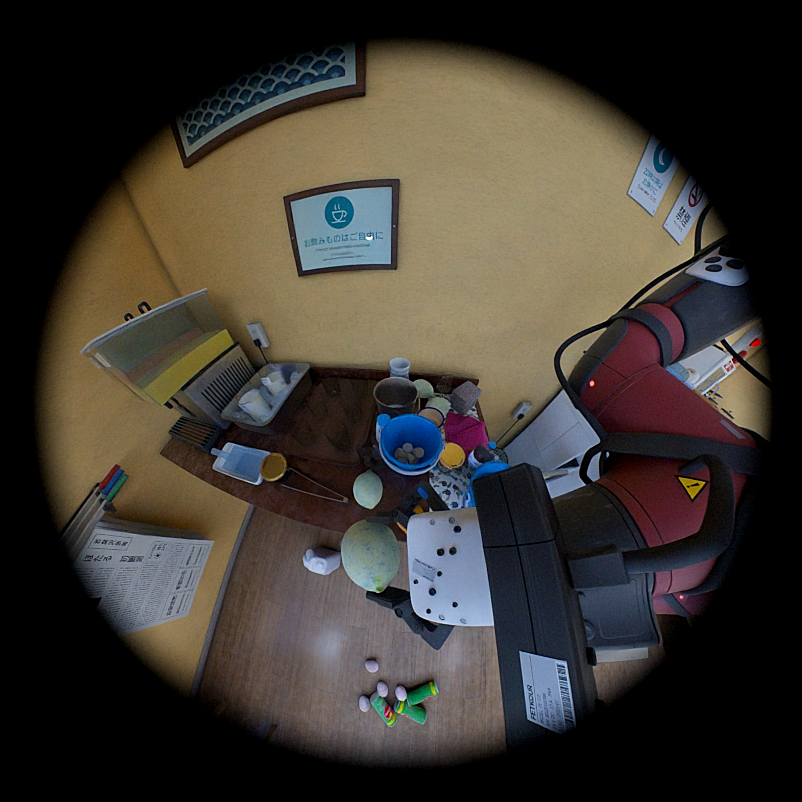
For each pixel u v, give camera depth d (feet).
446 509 0.445
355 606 1.954
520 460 3.001
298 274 1.282
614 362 0.259
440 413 1.548
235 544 2.193
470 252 1.123
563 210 0.631
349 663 1.141
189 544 1.043
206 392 1.231
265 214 0.805
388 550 0.462
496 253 1.083
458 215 0.894
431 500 0.483
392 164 0.616
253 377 1.855
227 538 2.062
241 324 1.719
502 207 0.771
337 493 1.290
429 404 1.811
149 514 0.830
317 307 1.626
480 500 0.178
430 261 1.236
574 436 1.783
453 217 0.913
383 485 1.376
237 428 1.626
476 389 1.929
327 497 1.255
